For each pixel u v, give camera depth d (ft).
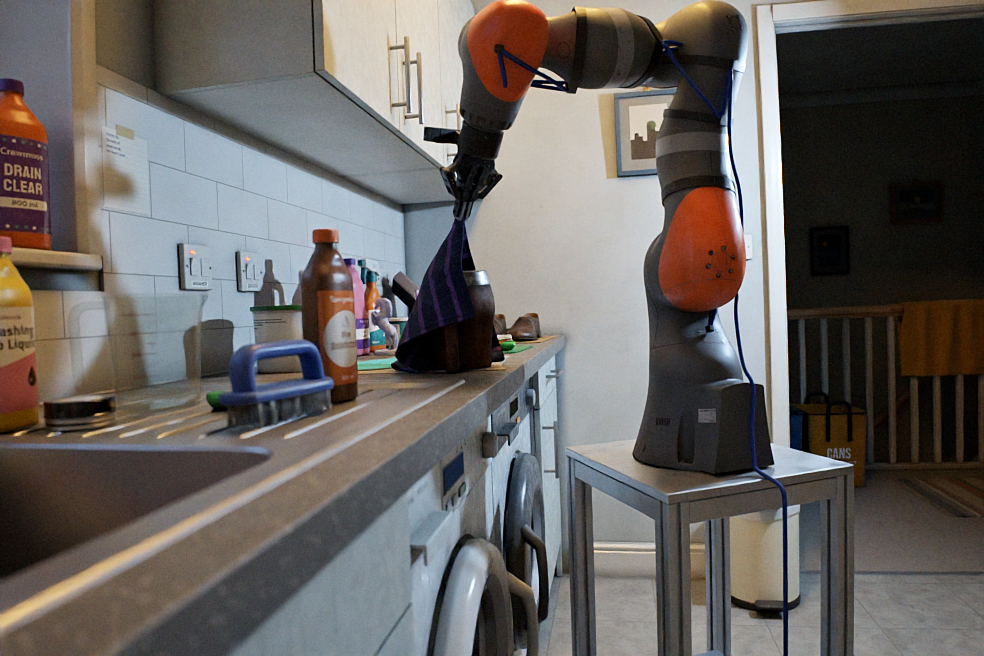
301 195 5.478
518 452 5.341
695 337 3.881
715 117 3.702
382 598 1.852
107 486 1.806
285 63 3.561
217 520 1.126
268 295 4.891
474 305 3.664
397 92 4.775
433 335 3.771
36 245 2.862
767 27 7.306
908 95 14.382
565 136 7.817
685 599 3.270
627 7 7.627
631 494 3.587
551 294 7.912
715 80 3.659
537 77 7.856
